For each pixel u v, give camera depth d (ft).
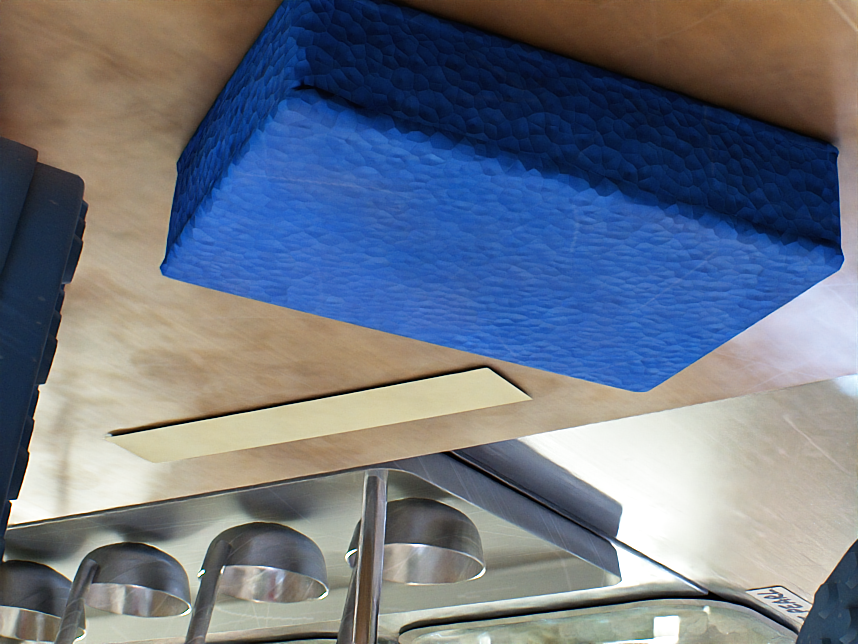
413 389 1.215
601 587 2.081
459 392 1.216
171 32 0.829
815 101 0.860
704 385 1.192
